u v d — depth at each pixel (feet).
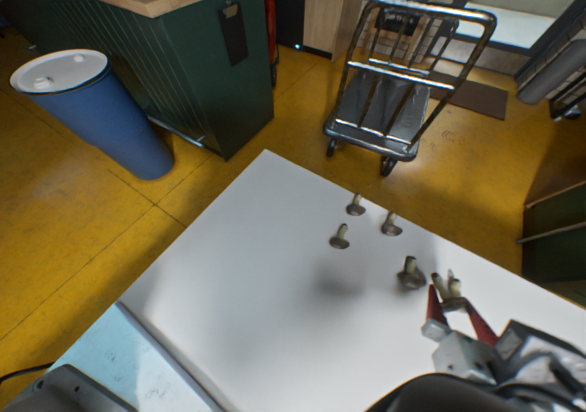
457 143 5.387
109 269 3.604
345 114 4.492
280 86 6.759
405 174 4.812
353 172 4.830
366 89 5.028
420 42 4.697
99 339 0.950
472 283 1.145
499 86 6.877
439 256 1.225
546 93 6.011
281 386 0.908
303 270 1.174
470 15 1.978
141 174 4.378
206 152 5.133
